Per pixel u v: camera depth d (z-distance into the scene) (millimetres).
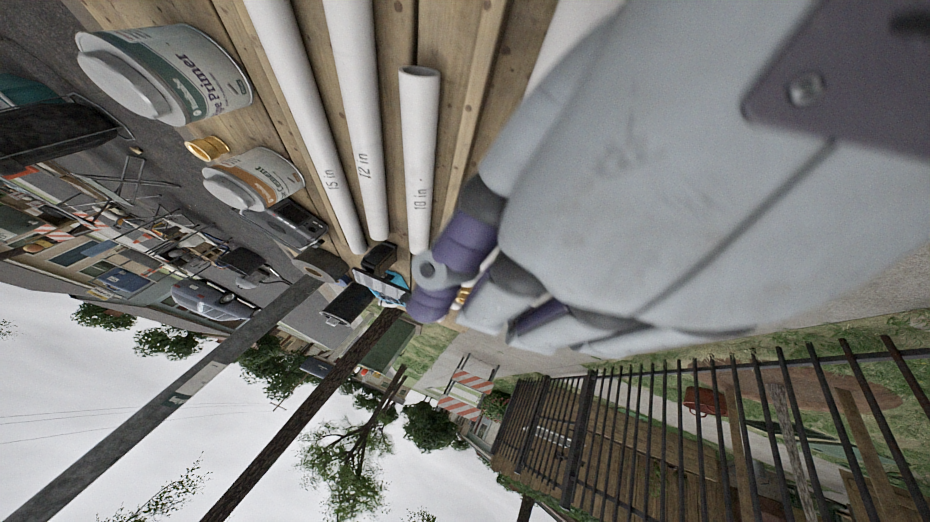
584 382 2728
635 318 60
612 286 52
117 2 228
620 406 3574
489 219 76
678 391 1700
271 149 327
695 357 1625
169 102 216
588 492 3694
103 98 1735
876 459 1198
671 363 1987
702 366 1797
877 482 1153
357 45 166
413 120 193
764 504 3454
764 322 54
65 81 1728
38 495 1247
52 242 4753
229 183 299
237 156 313
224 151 359
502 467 3740
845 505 3702
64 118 1738
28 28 1407
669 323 56
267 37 180
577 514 3822
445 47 167
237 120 304
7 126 1598
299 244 475
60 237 4765
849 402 1362
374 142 234
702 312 52
